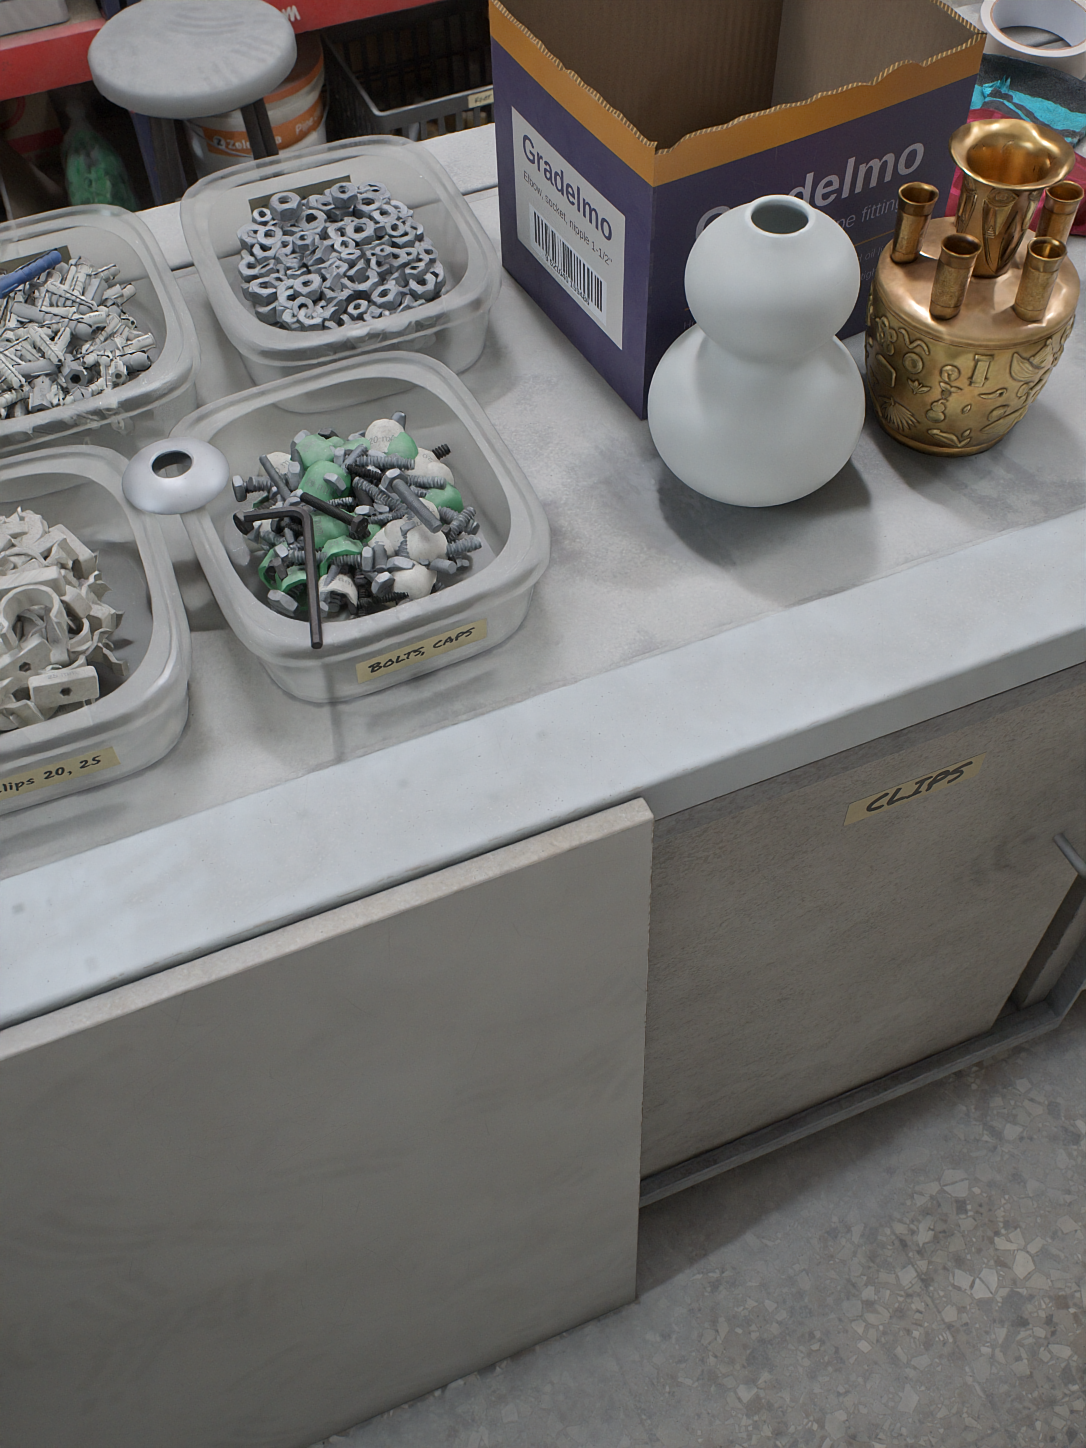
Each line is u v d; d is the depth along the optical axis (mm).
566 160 844
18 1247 795
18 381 853
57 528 779
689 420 790
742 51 969
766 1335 1330
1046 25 1159
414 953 732
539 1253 1145
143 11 1921
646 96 957
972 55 818
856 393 799
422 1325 1161
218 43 1864
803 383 778
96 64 1853
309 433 840
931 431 854
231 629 808
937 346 800
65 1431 1024
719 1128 1285
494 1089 888
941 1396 1295
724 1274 1363
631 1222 1178
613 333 887
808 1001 1122
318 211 944
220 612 816
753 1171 1421
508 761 742
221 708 774
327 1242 960
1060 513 846
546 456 886
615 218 821
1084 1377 1302
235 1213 872
